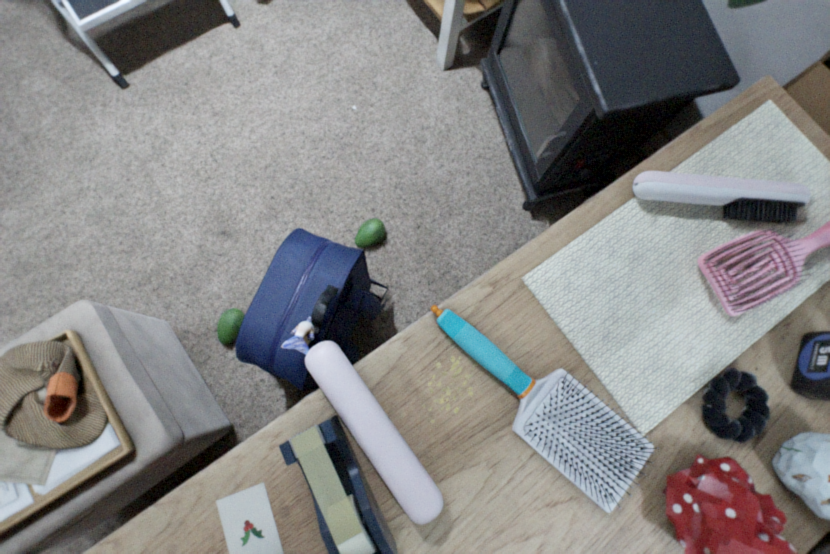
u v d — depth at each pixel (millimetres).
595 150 1057
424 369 495
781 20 924
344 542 390
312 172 1349
